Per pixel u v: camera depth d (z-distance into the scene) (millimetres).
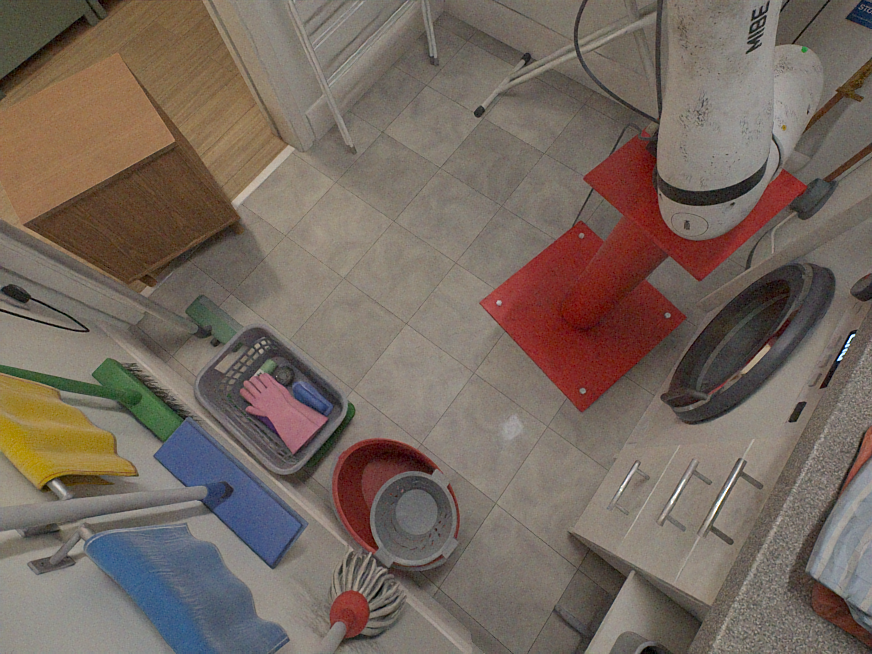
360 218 1718
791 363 853
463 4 1928
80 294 1369
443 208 1718
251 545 832
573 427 1455
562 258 1622
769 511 564
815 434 580
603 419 1459
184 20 2060
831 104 1343
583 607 1304
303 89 1632
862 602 459
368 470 1436
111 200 1276
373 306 1608
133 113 1273
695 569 680
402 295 1617
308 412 1419
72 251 1323
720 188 556
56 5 1918
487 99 1831
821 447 566
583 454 1429
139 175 1265
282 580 822
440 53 1947
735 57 443
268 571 816
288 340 1582
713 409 966
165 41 2026
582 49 1462
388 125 1844
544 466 1423
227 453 891
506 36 1917
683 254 811
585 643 1253
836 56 1299
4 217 1779
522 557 1348
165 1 2099
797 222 1380
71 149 1243
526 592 1321
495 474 1421
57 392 721
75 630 446
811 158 1558
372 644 850
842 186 1243
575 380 1488
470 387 1507
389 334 1574
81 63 2004
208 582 551
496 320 1562
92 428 689
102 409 933
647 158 874
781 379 848
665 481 950
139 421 1011
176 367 1568
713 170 538
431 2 1912
